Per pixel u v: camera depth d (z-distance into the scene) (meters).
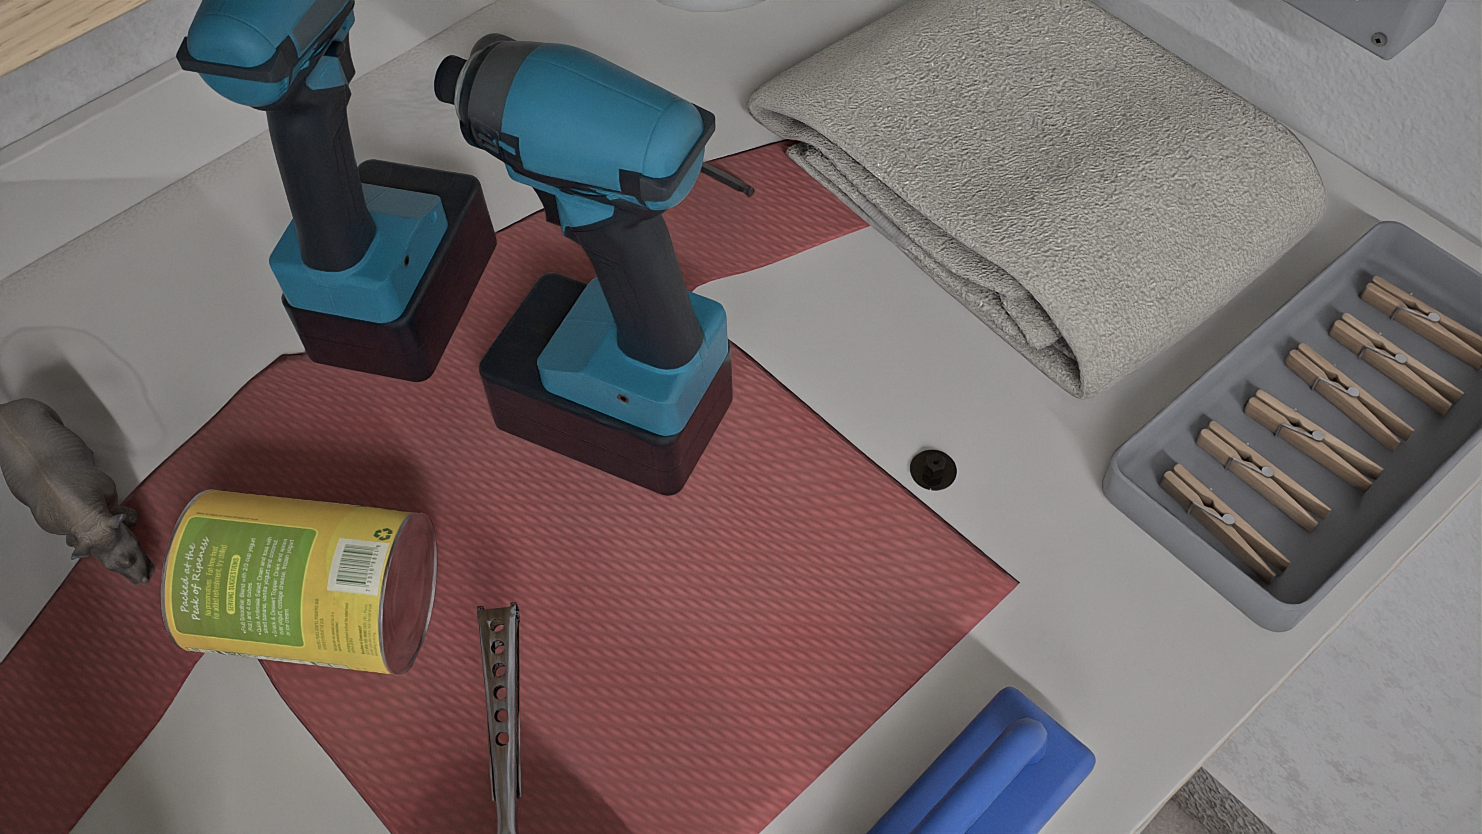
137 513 0.712
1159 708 0.640
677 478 0.694
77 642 0.673
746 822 0.613
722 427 0.730
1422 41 0.741
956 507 0.701
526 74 0.537
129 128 0.796
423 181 0.764
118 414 0.749
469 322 0.772
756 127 0.853
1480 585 0.949
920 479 0.709
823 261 0.793
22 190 0.774
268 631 0.612
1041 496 0.703
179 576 0.610
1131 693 0.644
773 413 0.734
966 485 0.708
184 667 0.665
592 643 0.664
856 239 0.801
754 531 0.695
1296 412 0.710
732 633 0.665
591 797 0.622
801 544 0.690
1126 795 0.618
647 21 0.909
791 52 0.889
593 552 0.691
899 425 0.730
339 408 0.743
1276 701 1.237
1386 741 1.142
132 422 0.746
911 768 0.628
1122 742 0.631
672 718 0.642
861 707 0.641
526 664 0.659
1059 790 0.590
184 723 0.650
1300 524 0.684
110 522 0.649
